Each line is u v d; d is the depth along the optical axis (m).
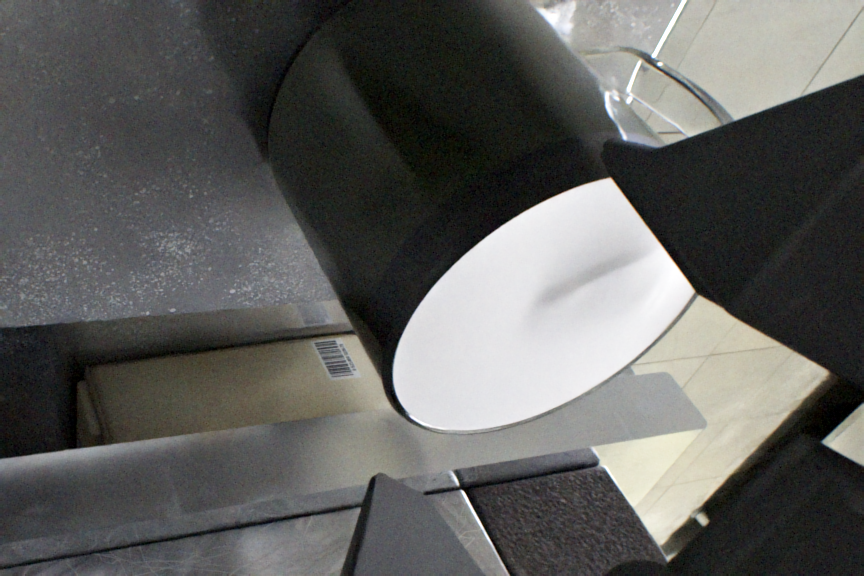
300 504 0.350
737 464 2.982
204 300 0.302
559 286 0.197
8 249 0.260
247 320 0.491
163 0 0.217
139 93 0.235
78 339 0.460
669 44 1.458
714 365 2.380
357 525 0.167
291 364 0.498
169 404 0.464
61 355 0.466
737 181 0.084
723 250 0.079
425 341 0.199
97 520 0.319
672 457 0.431
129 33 0.221
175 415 0.460
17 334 0.444
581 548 0.374
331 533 0.353
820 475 0.063
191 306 0.302
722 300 0.074
